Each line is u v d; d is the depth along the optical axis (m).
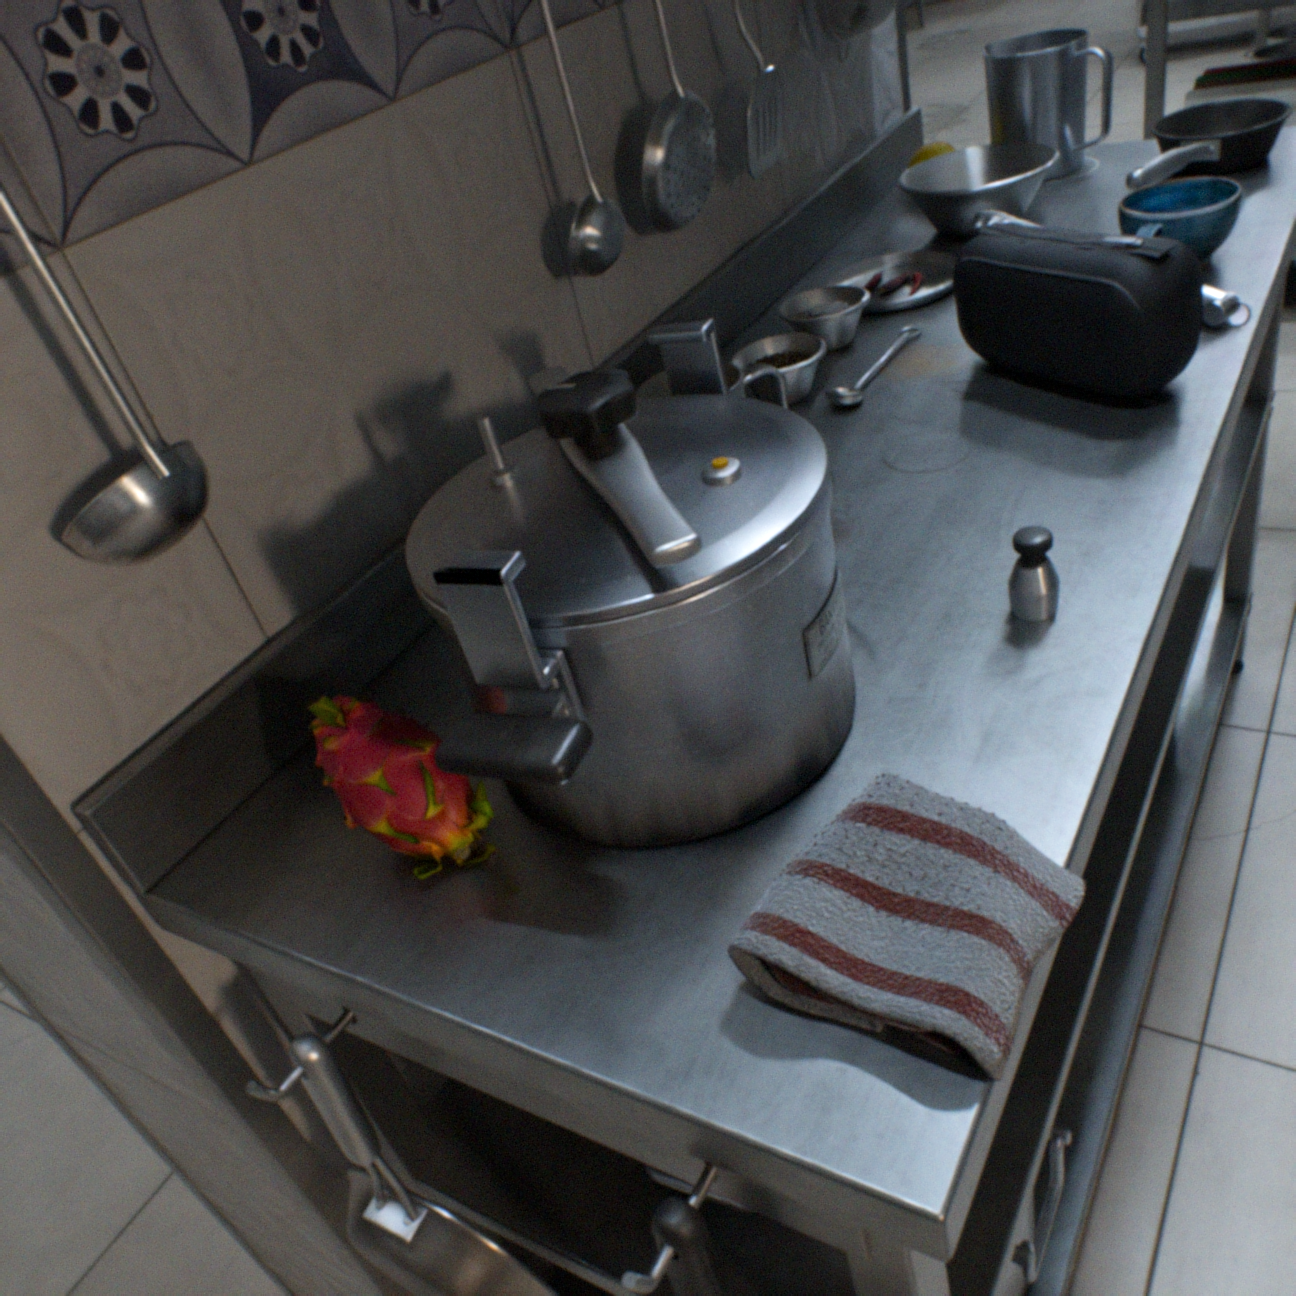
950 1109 0.481
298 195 0.769
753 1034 0.533
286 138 0.754
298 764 0.791
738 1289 0.780
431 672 0.848
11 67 0.602
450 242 0.898
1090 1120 1.175
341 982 0.626
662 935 0.593
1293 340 2.753
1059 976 0.920
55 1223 1.531
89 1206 1.541
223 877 0.711
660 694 0.577
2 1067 1.783
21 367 0.629
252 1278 1.404
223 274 0.729
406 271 0.862
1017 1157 0.810
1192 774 1.521
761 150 1.158
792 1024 0.532
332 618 0.813
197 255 0.711
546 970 0.592
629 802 0.623
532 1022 0.567
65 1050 1.029
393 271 0.851
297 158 0.764
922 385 1.054
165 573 0.724
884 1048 0.512
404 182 0.848
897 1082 0.497
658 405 0.708
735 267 1.232
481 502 0.645
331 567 0.841
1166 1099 1.327
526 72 0.944
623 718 0.585
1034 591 0.719
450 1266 0.749
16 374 0.627
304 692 0.801
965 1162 0.465
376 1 0.801
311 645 0.800
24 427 0.635
